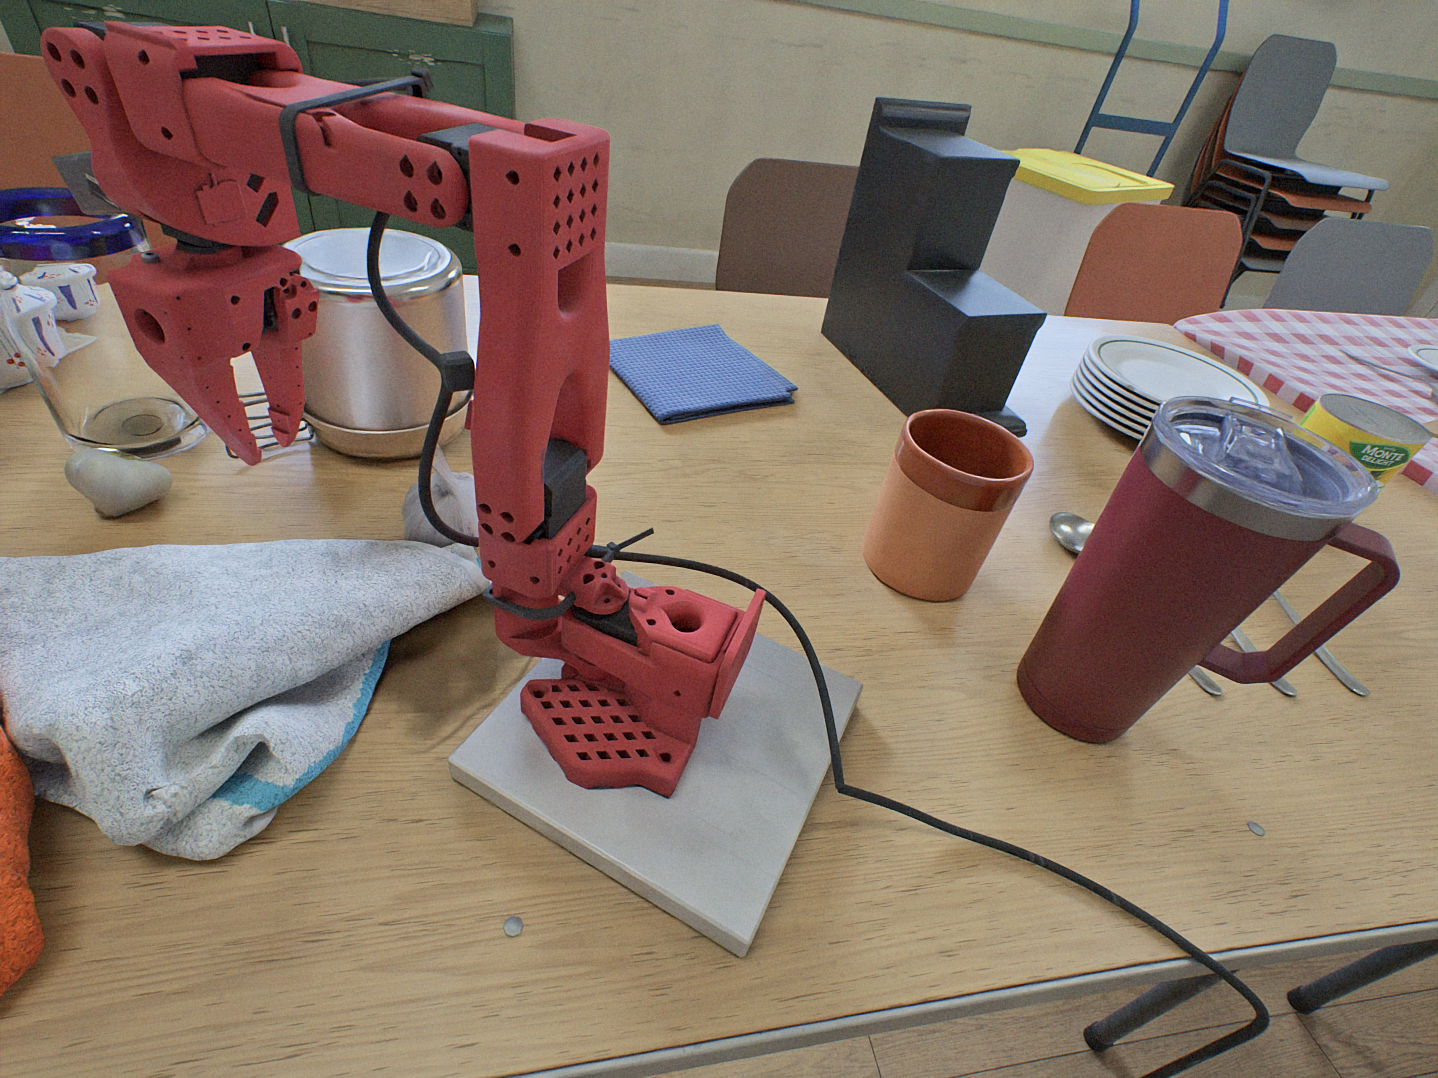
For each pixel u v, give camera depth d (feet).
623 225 8.688
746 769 1.131
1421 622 1.774
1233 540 0.990
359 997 0.879
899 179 2.077
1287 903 1.145
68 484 1.490
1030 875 1.119
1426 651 1.689
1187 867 1.168
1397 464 1.828
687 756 1.088
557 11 7.192
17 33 5.598
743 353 2.326
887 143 2.104
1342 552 1.973
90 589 1.174
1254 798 1.293
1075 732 1.323
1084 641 1.225
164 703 0.945
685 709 1.044
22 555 1.332
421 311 1.495
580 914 0.987
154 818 0.909
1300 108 8.652
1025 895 1.093
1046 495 1.984
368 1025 0.859
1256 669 1.182
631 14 7.313
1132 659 1.176
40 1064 0.799
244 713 1.047
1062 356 2.785
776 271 4.289
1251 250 8.629
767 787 1.112
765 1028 0.913
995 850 1.144
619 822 1.036
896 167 2.082
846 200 4.206
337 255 1.516
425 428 1.641
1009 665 1.463
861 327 2.366
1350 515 0.949
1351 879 1.196
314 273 1.445
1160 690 1.219
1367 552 1.002
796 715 1.225
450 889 0.988
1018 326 1.986
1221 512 0.980
